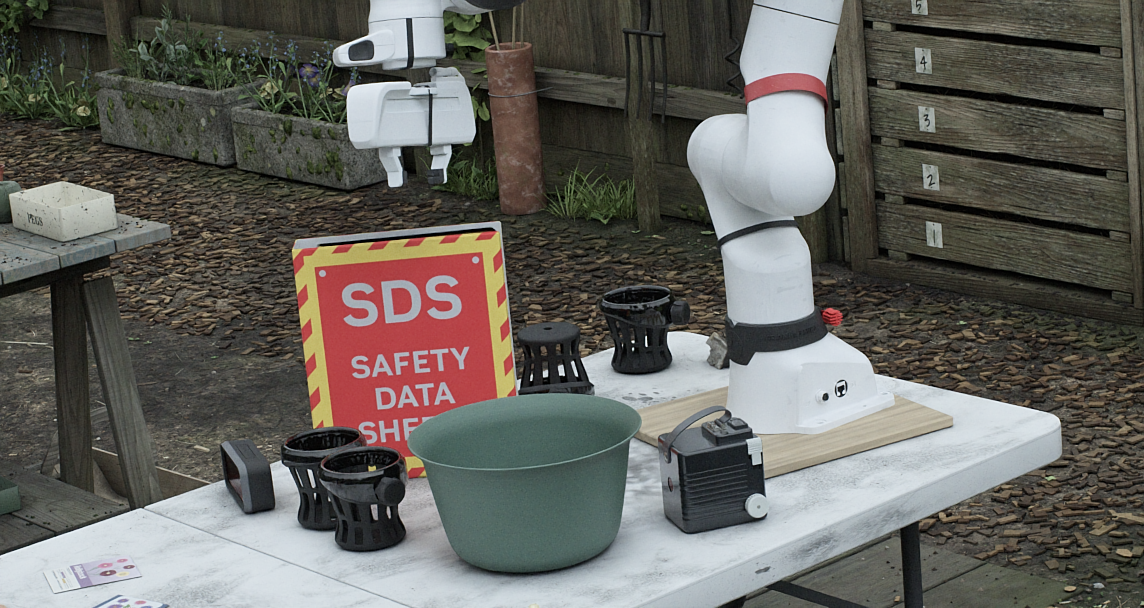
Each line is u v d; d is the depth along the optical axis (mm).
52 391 6837
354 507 3515
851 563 5318
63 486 5192
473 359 3664
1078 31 6501
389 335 3655
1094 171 6650
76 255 4876
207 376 6840
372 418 3684
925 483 3521
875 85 7063
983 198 6850
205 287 7667
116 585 3426
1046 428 3668
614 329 4038
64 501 5111
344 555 3459
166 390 6769
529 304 7206
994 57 6713
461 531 3334
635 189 7772
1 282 4788
